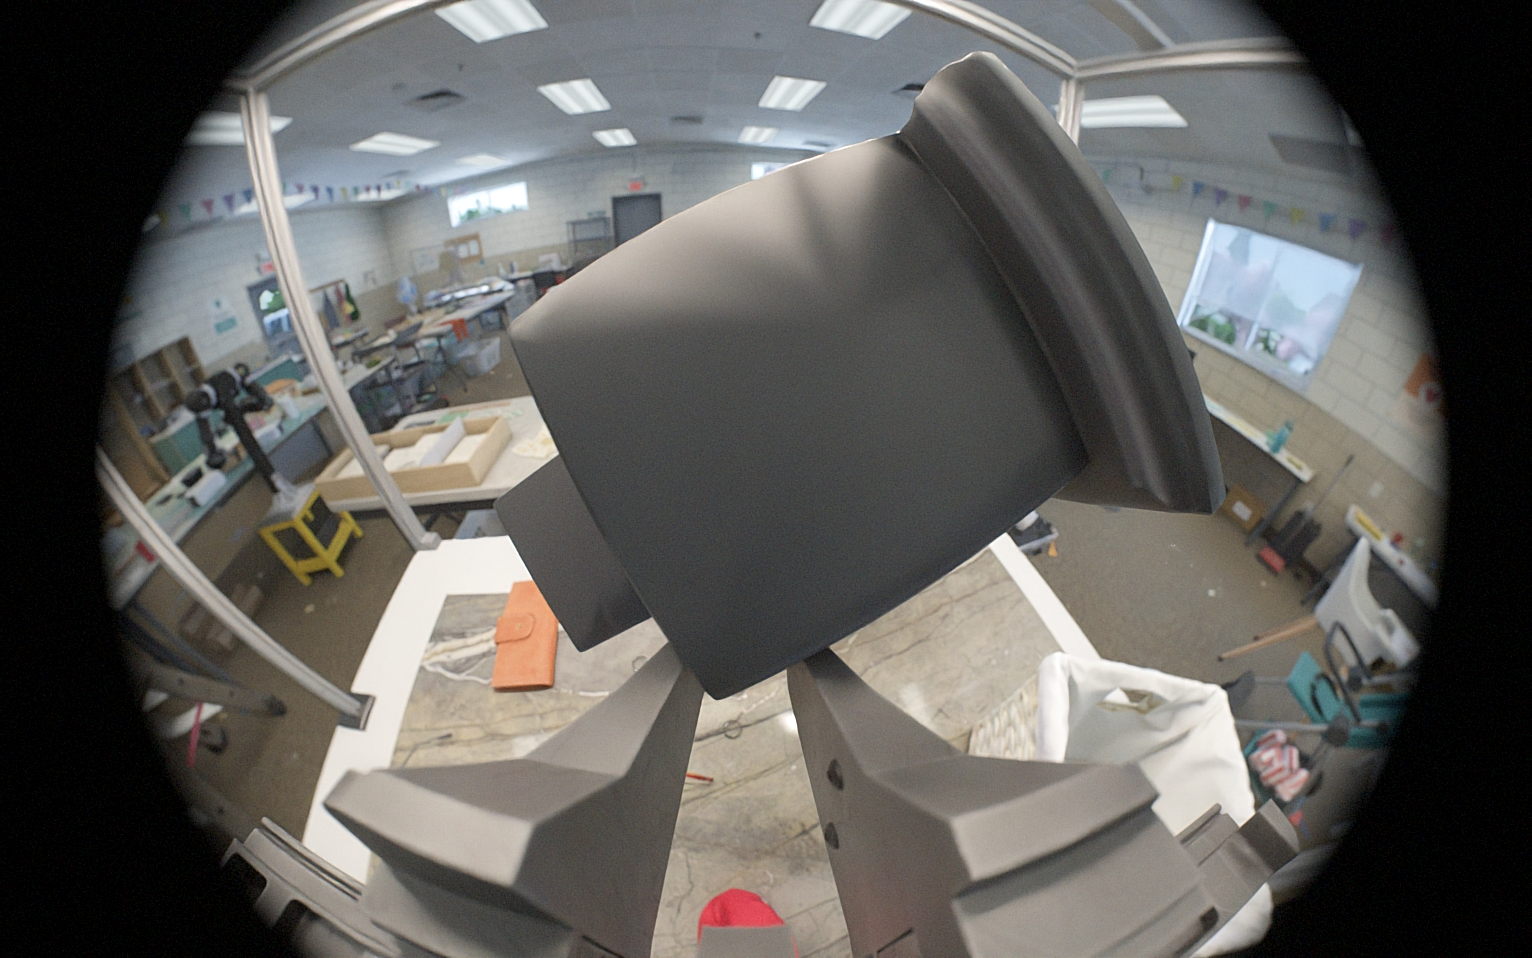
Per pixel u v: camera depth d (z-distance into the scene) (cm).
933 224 6.4
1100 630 131.3
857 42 181.6
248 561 114.2
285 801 43.3
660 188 609.2
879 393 6.4
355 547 145.1
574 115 319.9
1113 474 6.2
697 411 6.3
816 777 6.4
